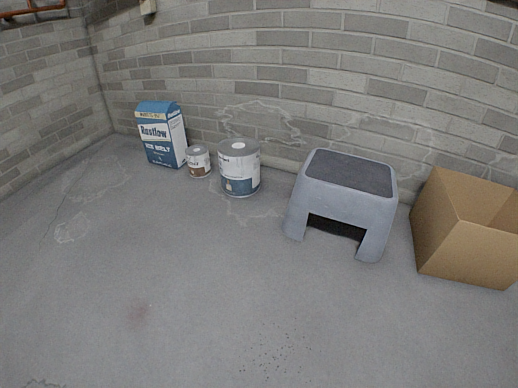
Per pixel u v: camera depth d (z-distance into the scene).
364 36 0.571
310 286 0.567
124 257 0.644
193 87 0.987
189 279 0.592
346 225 0.744
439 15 0.426
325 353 0.419
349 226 0.739
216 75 0.898
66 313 0.466
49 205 0.848
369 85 0.652
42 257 0.610
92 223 0.763
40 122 1.010
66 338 0.410
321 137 0.847
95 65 1.223
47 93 0.997
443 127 0.594
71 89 1.132
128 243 0.691
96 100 1.326
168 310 0.513
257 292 0.560
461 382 0.297
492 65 0.414
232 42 0.779
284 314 0.507
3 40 0.667
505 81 0.412
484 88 0.460
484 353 0.329
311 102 0.786
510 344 0.320
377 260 0.612
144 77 1.088
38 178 1.052
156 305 0.521
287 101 0.828
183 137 1.031
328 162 0.668
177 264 0.632
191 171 0.987
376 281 0.559
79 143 1.300
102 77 1.257
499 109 0.461
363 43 0.585
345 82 0.686
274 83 0.808
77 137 1.274
